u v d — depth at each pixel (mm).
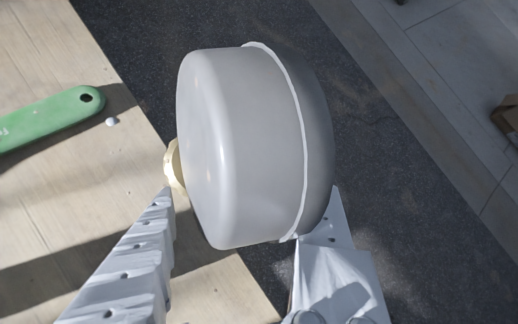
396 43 2091
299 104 63
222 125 58
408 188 1595
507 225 1794
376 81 1850
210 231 75
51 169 254
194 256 271
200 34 1461
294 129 63
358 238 1352
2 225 227
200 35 1458
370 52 1949
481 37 2639
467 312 1424
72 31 310
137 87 1226
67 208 248
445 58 2256
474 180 1844
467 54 2416
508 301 1553
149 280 66
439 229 1565
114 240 252
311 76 68
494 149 2032
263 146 60
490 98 2279
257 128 60
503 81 2470
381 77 1887
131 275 67
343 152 1517
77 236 243
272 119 62
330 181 68
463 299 1445
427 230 1530
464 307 1429
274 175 62
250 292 277
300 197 67
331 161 66
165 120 1217
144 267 70
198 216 89
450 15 2575
